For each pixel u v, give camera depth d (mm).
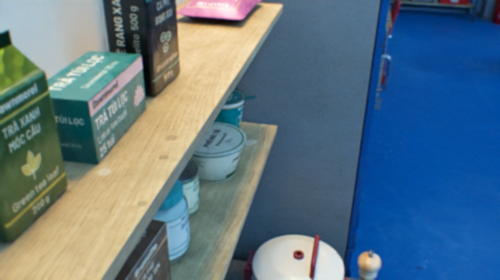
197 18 962
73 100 462
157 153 515
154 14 603
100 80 504
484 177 3524
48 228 406
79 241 392
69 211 426
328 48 1164
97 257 376
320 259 1239
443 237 2940
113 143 523
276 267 1213
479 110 4517
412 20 7230
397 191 3357
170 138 544
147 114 596
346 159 1293
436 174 3552
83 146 486
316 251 1204
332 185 1340
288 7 1138
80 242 391
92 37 742
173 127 567
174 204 753
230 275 1461
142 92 591
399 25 6987
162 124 573
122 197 445
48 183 423
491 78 5224
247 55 790
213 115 616
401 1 7463
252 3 1004
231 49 815
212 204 943
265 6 1075
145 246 635
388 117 4367
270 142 1161
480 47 6148
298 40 1170
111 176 475
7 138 366
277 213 1424
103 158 503
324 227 1412
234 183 1007
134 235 410
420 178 3503
